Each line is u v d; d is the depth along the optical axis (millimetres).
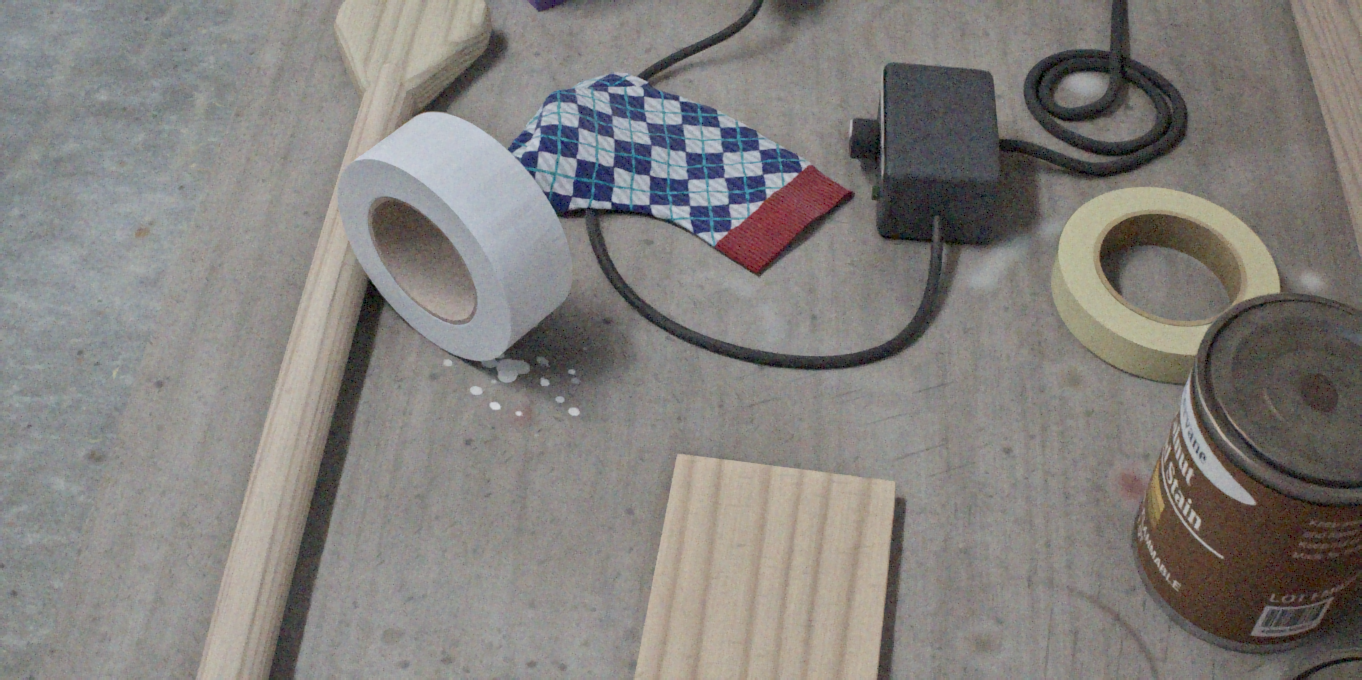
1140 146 944
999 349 852
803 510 774
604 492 794
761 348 851
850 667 720
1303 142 958
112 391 1989
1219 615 724
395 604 753
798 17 1021
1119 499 792
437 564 767
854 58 997
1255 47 1014
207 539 774
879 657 737
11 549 1839
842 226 907
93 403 1977
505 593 758
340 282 840
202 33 2424
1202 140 956
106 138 2278
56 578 1815
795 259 891
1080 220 879
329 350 813
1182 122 957
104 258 2130
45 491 1892
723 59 995
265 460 769
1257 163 945
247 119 960
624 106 947
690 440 814
